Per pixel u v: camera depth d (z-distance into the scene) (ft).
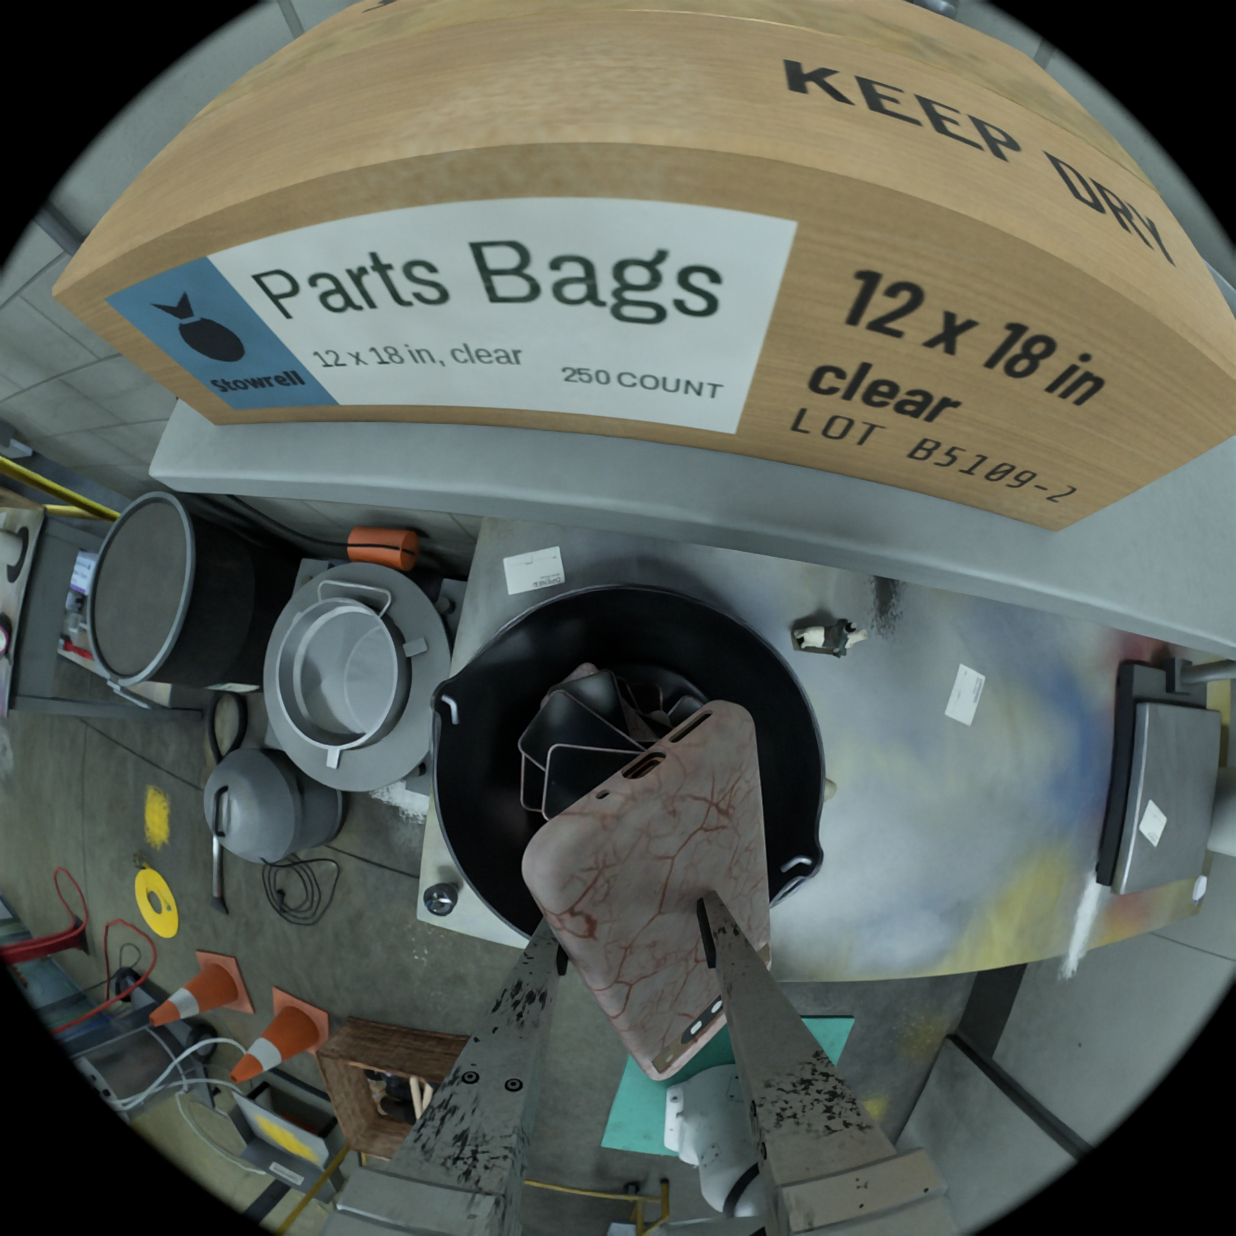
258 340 0.317
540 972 0.358
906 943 1.821
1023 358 0.224
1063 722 1.964
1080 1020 2.409
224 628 3.370
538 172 0.182
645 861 0.405
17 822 4.801
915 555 0.419
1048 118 0.179
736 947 0.379
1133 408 0.214
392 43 0.213
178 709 4.675
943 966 1.778
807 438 0.384
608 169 0.178
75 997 3.824
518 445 0.450
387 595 3.306
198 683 3.478
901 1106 3.849
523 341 0.320
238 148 0.188
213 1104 3.623
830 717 2.041
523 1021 0.296
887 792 1.967
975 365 0.246
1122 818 1.701
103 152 0.444
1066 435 0.272
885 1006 4.212
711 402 0.363
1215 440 0.190
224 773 3.564
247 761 3.747
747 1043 0.261
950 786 1.953
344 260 0.239
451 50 0.195
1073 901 1.773
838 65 0.177
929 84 0.177
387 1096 4.005
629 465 0.442
